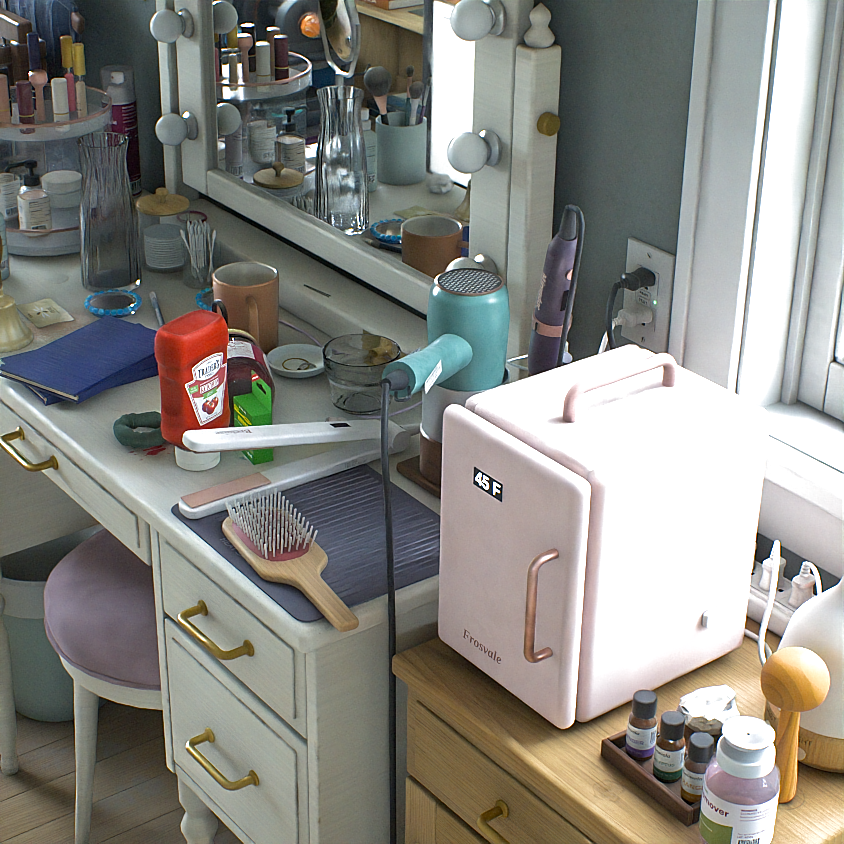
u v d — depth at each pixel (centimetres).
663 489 146.4
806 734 147.0
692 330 177.3
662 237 179.1
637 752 148.6
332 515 178.5
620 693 153.9
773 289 172.8
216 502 177.8
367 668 167.8
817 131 166.7
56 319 221.2
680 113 172.1
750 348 174.2
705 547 153.4
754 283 170.6
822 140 166.7
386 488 159.1
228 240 235.4
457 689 159.0
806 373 178.5
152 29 230.4
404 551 172.3
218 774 180.4
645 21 172.5
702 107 166.9
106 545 230.9
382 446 158.3
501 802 156.1
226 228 239.5
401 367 162.8
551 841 151.5
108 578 224.0
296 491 182.9
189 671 186.9
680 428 148.5
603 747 149.7
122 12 262.1
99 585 222.3
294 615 162.0
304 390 204.8
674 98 172.2
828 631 144.6
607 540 144.4
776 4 158.0
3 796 254.2
